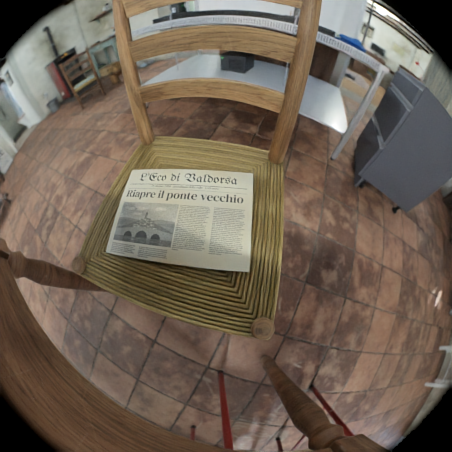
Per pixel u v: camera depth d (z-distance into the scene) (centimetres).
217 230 32.2
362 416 34.9
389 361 49.0
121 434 5.7
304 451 12.3
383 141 54.9
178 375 57.1
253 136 102.7
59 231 81.0
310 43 13.7
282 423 44.4
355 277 70.9
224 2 62.6
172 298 28.6
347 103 134.9
